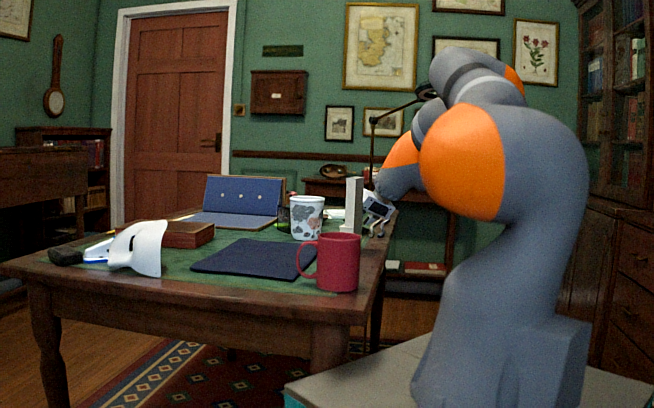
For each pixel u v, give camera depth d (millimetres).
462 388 630
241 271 945
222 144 3447
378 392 721
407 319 2856
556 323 619
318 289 884
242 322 876
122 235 941
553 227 610
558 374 581
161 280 880
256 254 1053
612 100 2358
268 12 3292
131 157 3671
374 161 3312
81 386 1776
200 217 1570
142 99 3612
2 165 1932
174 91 3550
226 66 3370
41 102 2993
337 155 3339
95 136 3483
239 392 1887
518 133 596
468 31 3114
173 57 3517
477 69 877
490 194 608
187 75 3533
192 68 3506
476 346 630
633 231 1776
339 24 3233
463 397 626
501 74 968
